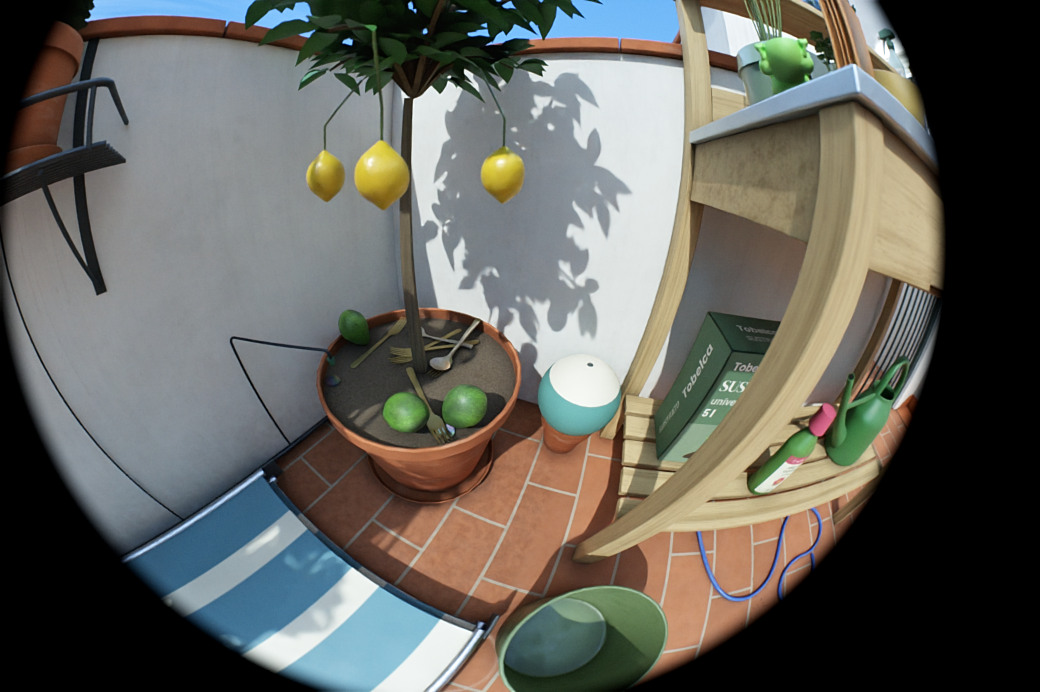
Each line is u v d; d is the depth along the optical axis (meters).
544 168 0.567
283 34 0.187
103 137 0.106
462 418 0.313
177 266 0.276
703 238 0.435
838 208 0.056
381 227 0.772
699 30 0.272
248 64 0.317
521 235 0.635
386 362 0.497
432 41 0.255
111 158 0.111
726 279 0.422
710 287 0.445
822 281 0.070
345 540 0.291
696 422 0.283
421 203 0.746
